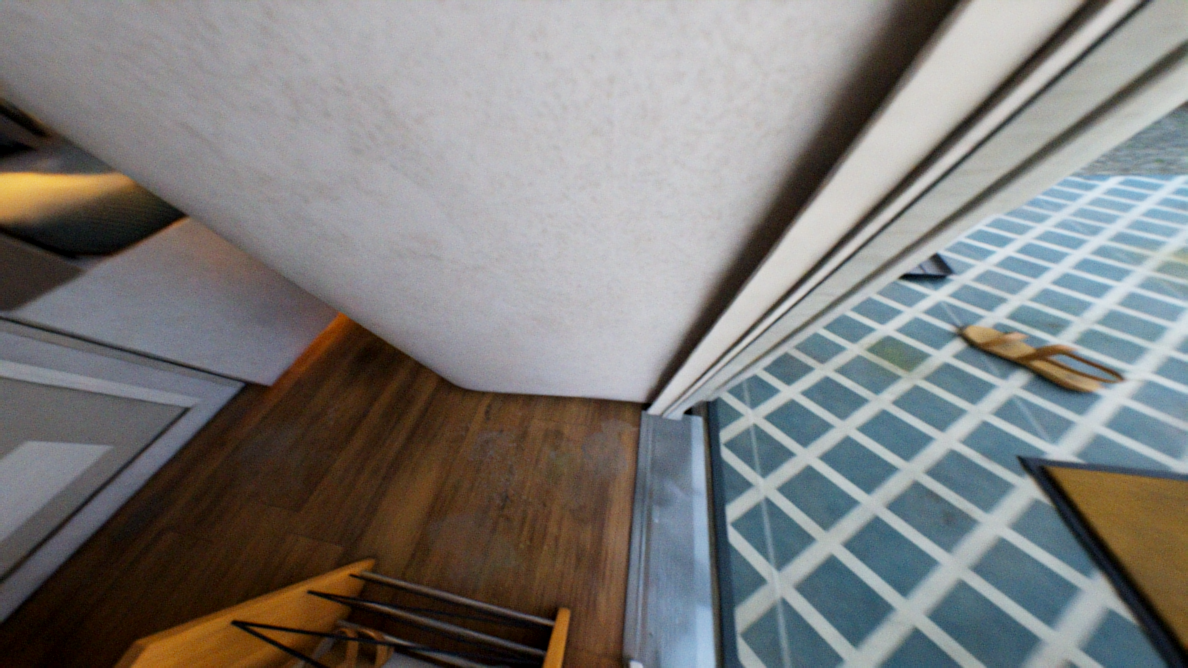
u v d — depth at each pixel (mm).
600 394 731
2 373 545
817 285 219
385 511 649
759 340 336
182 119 188
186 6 139
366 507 657
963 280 914
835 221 175
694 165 185
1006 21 98
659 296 319
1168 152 1266
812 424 682
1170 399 648
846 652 460
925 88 116
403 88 162
